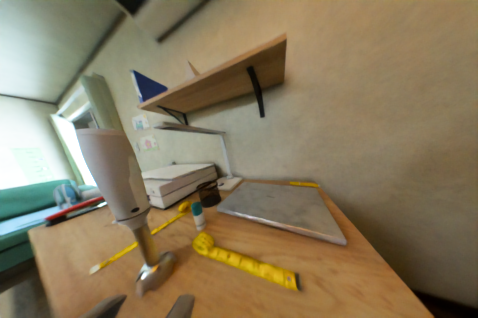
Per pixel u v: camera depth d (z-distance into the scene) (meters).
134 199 0.142
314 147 0.447
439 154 0.324
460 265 0.360
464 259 0.353
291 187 0.404
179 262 0.186
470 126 0.293
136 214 0.144
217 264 0.177
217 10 0.472
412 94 0.318
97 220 0.340
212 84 0.401
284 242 0.204
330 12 0.345
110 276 0.175
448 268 0.373
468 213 0.328
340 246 0.186
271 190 0.396
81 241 0.257
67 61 0.973
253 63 0.317
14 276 0.671
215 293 0.142
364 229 0.444
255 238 0.218
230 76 0.366
